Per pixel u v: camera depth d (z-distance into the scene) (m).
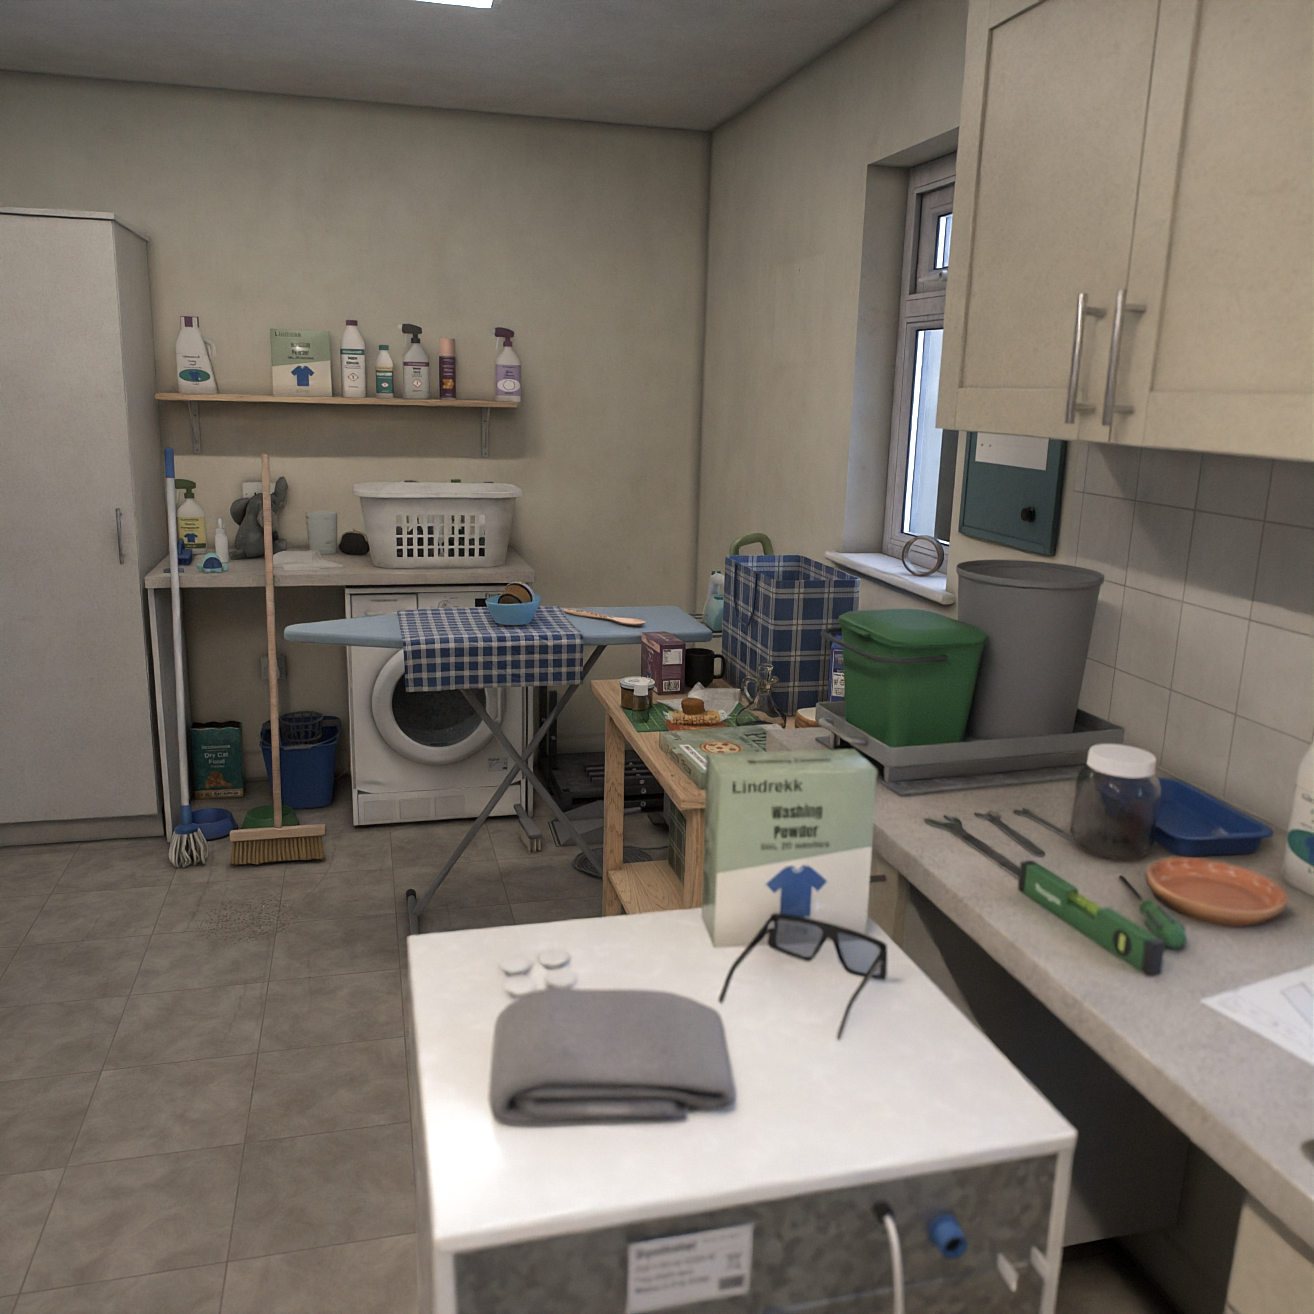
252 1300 1.925
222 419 4.070
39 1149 2.282
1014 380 1.788
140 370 3.703
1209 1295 1.878
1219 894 1.429
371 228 4.050
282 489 4.045
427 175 4.057
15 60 3.545
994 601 1.861
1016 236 1.770
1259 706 1.720
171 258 3.913
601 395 4.390
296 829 3.641
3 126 3.704
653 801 4.169
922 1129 1.065
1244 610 1.743
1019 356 1.772
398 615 3.160
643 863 3.117
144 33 3.223
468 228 4.132
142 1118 2.386
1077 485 2.140
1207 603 1.819
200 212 3.903
